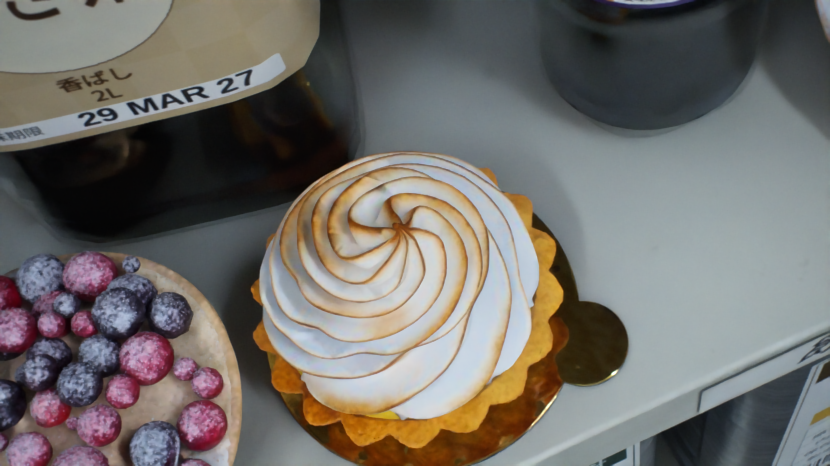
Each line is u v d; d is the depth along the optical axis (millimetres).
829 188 347
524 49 382
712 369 332
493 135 372
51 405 312
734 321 336
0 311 333
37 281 337
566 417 333
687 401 340
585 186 360
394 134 377
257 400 350
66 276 336
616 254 350
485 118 374
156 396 329
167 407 328
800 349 339
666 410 339
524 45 382
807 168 351
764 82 364
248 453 344
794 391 498
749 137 357
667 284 344
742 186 352
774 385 492
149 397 328
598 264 349
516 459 331
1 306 337
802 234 343
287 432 345
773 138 356
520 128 371
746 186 352
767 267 341
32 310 333
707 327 337
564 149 366
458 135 374
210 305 338
